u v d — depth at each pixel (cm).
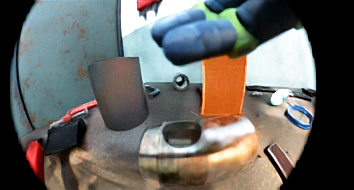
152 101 24.6
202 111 15.0
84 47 37.9
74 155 6.4
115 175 5.6
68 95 32.1
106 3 40.9
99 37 45.1
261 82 23.3
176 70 44.6
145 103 16.7
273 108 9.3
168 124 6.3
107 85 11.0
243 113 12.3
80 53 36.4
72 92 34.4
